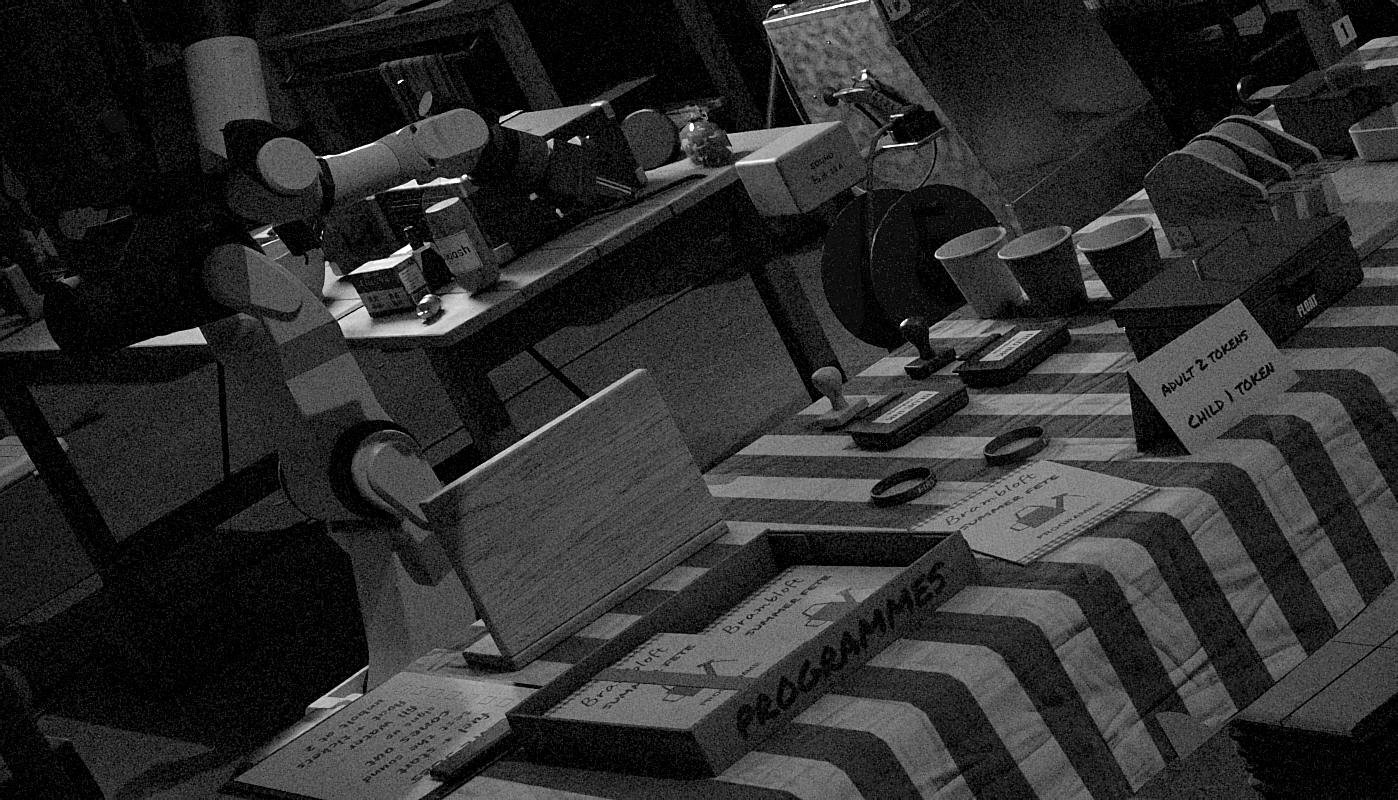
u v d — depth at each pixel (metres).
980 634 2.501
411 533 3.954
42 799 2.346
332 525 4.077
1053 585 2.540
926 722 2.416
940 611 2.581
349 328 4.305
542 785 2.553
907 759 2.400
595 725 2.515
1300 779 3.358
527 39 6.847
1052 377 3.047
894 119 4.273
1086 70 5.095
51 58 3.637
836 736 2.418
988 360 3.107
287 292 3.854
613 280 4.374
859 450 3.063
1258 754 3.393
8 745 2.331
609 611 2.896
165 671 5.350
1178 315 2.884
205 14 3.588
